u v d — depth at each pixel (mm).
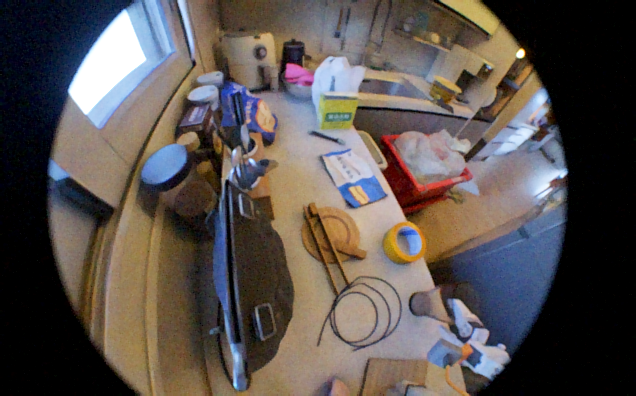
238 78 717
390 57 1169
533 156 2934
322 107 597
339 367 277
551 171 2791
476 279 748
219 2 643
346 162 564
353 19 885
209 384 229
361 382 259
